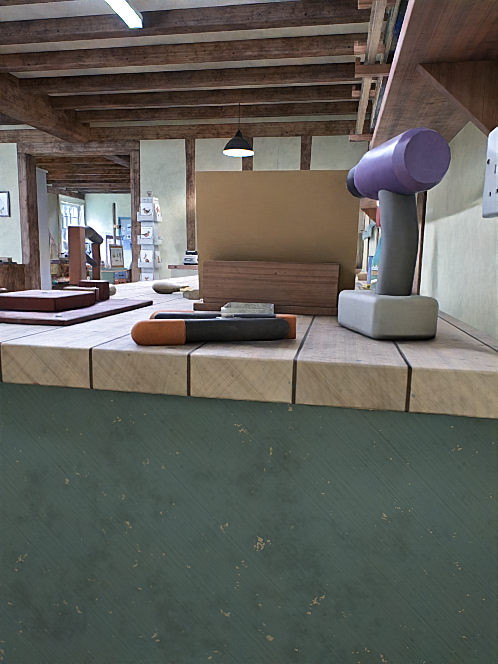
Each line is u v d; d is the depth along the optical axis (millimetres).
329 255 752
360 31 2861
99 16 2721
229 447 441
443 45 477
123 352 424
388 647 441
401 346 469
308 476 431
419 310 496
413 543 423
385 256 507
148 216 4412
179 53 3077
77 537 484
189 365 415
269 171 735
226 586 462
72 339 470
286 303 714
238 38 2986
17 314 587
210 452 445
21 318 561
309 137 4447
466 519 411
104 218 10331
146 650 488
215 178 752
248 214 757
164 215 4807
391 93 618
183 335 447
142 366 423
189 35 2959
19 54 3266
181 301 881
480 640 424
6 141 4985
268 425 431
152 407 449
